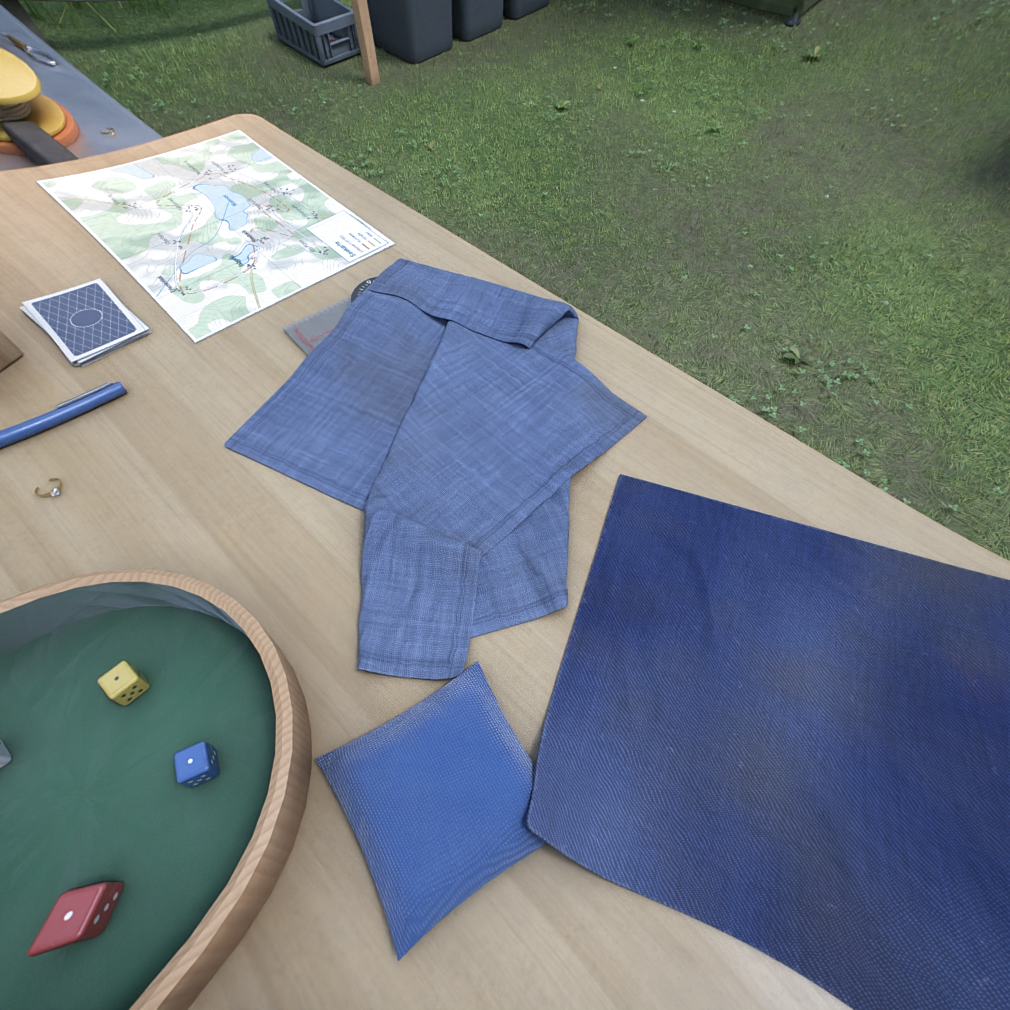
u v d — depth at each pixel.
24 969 0.283
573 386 0.476
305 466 0.440
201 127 0.719
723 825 0.310
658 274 1.713
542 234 1.820
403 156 2.075
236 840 0.300
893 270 1.722
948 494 1.289
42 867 0.299
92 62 2.328
